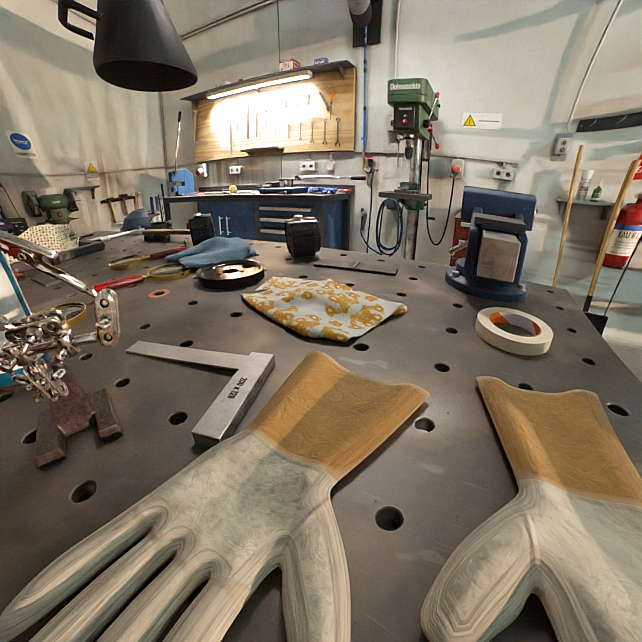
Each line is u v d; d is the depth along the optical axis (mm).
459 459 220
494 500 183
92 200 2879
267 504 177
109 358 348
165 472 208
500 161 1966
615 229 1681
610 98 1559
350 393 296
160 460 218
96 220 2982
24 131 2244
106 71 772
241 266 646
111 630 112
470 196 555
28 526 163
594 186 1736
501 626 116
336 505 191
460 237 1942
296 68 2198
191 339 396
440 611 118
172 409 274
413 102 1559
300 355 364
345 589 128
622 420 240
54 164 2466
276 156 2848
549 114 1706
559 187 1843
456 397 290
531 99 1720
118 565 131
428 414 270
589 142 1665
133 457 218
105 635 111
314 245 735
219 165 3201
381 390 296
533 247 2099
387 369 337
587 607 118
